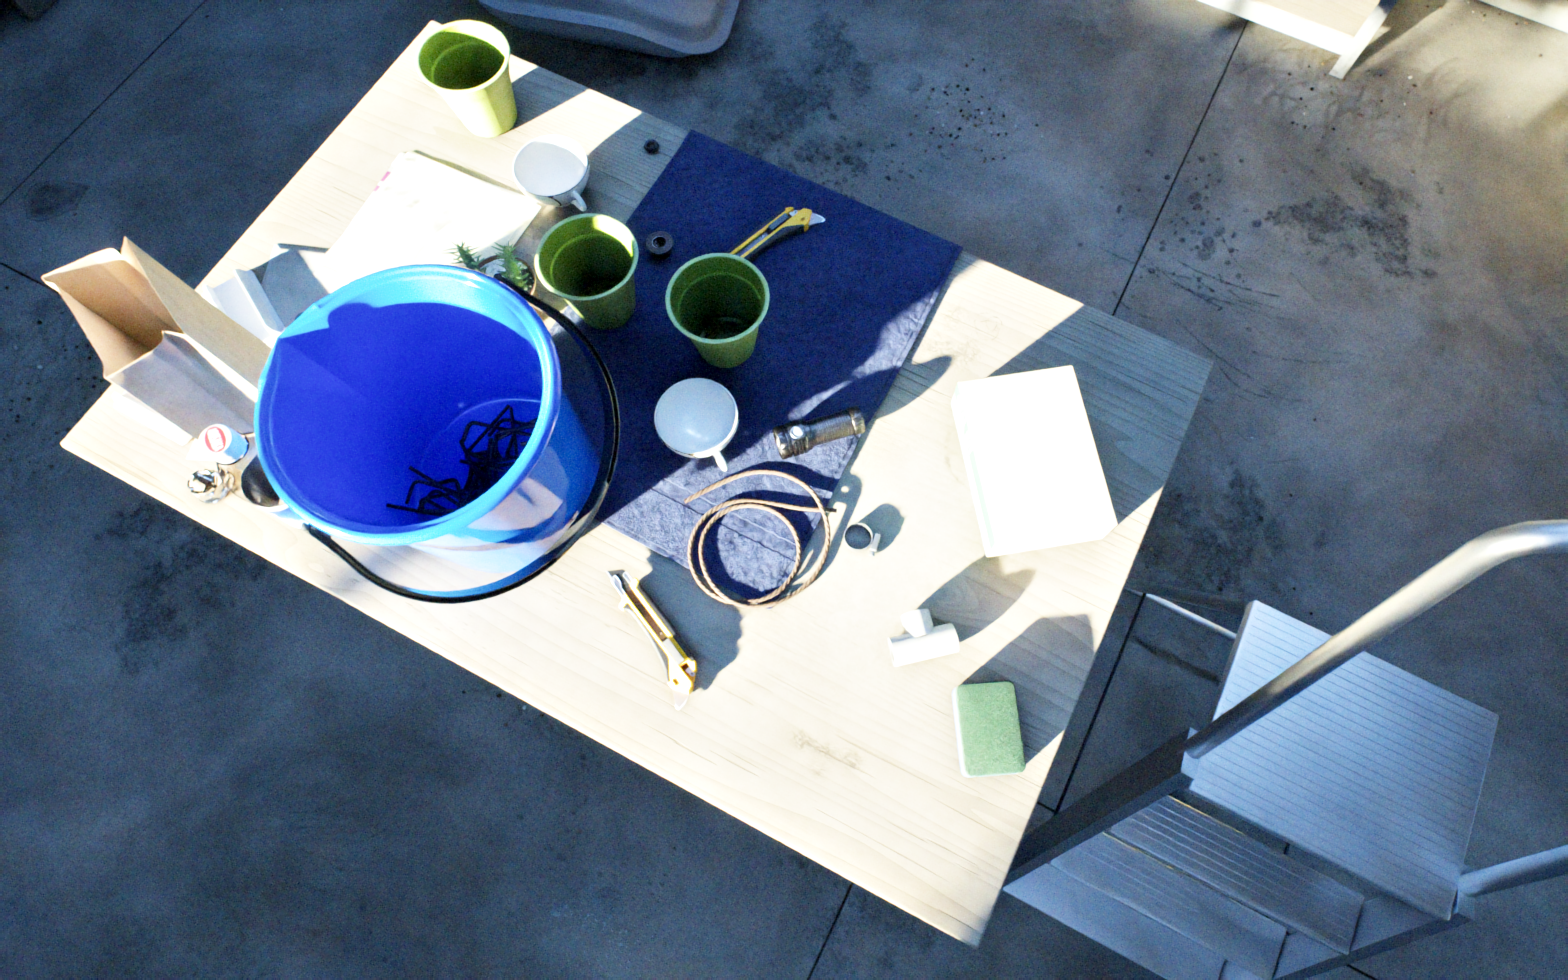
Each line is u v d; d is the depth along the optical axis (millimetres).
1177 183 2294
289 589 1898
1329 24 2328
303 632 1868
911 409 1124
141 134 2285
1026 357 1151
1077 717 1839
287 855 1725
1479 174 2323
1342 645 813
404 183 1221
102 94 2325
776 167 1239
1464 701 1093
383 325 907
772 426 1107
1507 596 1943
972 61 2417
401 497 1029
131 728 1798
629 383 1123
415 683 1838
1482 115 2388
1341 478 2028
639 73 2381
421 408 1037
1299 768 1063
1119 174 2300
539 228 1203
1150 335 1166
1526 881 946
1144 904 1367
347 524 787
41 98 2317
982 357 1150
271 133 2294
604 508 1067
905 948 1690
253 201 2223
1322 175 2312
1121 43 2448
